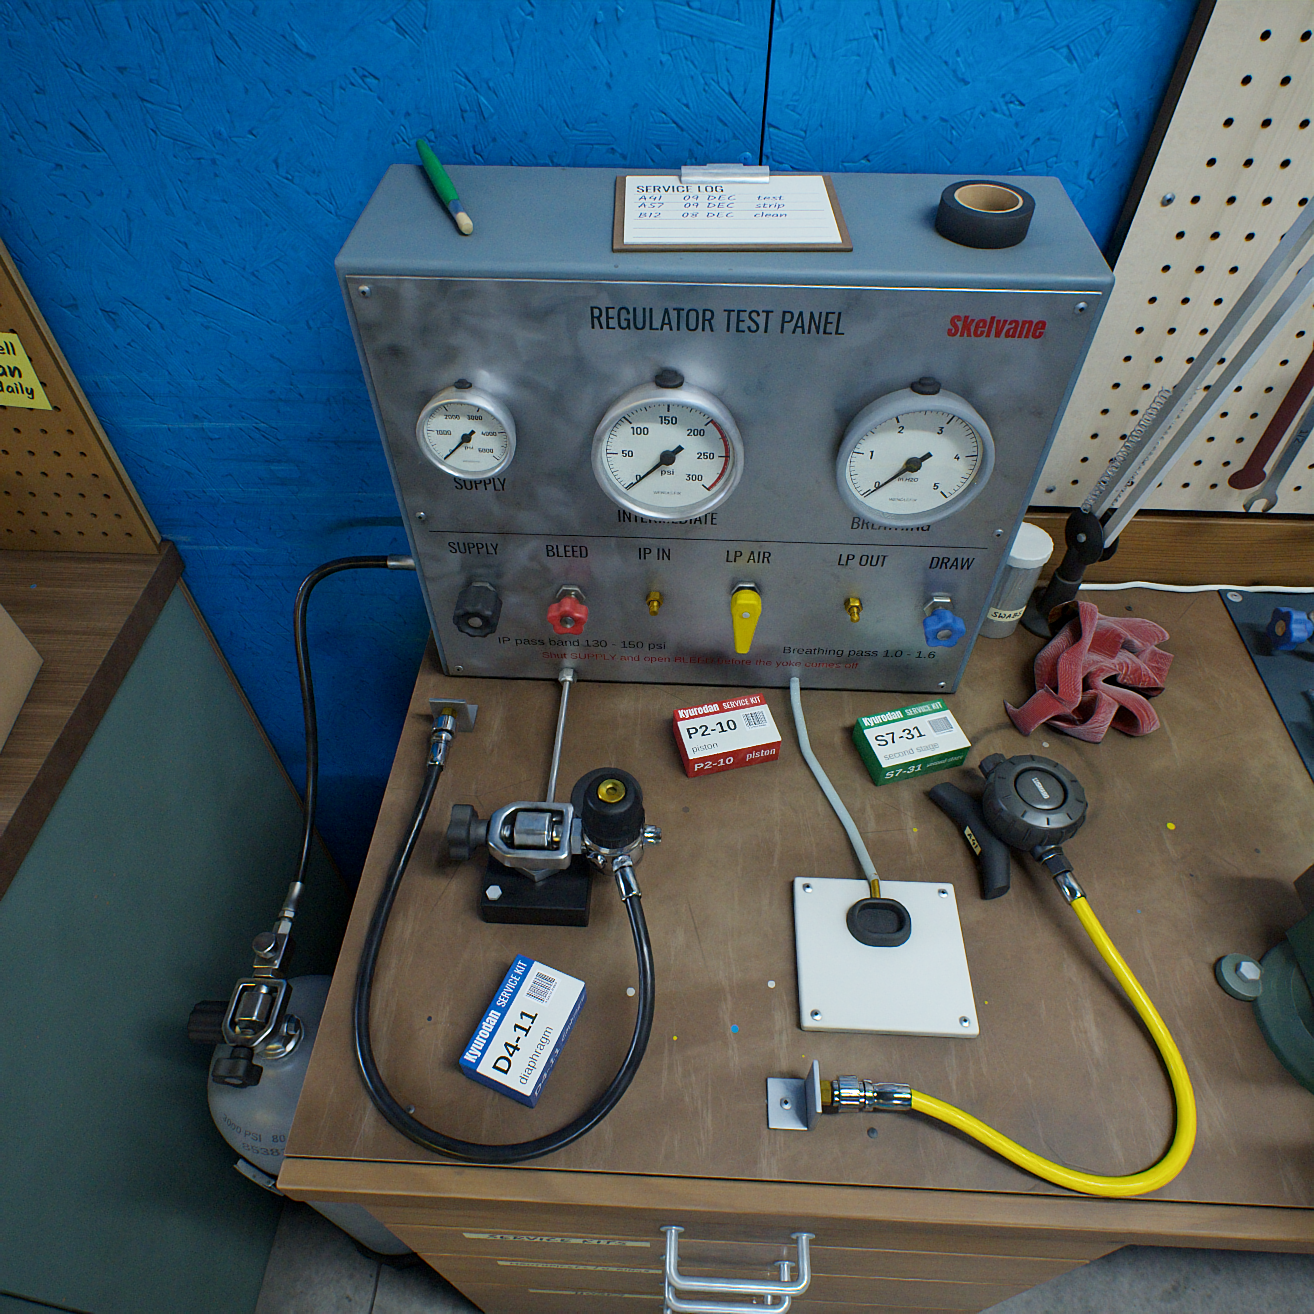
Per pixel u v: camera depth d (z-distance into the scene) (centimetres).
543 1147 59.4
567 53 63.7
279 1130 86.9
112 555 98.1
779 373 60.9
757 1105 62.4
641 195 61.8
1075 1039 65.2
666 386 60.9
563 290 57.3
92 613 92.5
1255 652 88.8
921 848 75.2
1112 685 86.4
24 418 85.6
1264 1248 59.4
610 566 74.8
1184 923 70.9
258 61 64.9
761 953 69.3
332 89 66.1
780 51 63.1
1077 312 56.7
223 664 113.8
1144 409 79.7
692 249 57.4
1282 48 59.4
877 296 56.6
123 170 71.0
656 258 57.0
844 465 63.2
